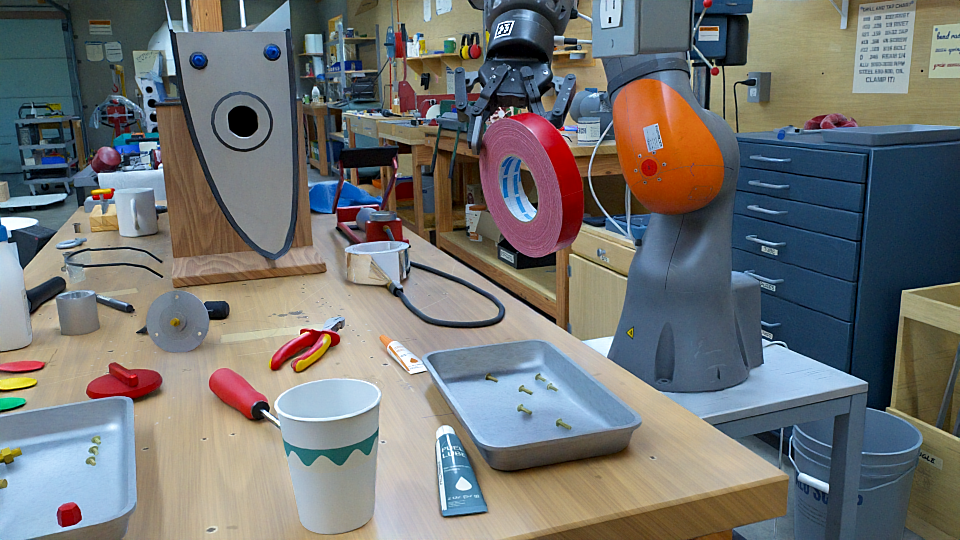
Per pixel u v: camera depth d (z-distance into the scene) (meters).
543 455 0.661
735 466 0.661
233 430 0.756
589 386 0.779
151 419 0.787
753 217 2.449
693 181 1.195
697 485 0.633
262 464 0.687
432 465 0.677
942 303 1.926
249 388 0.791
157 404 0.823
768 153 2.339
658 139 1.193
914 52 2.407
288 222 1.250
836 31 2.686
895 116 2.496
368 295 1.221
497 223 0.881
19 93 11.469
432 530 0.579
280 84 1.203
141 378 0.853
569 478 0.649
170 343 0.983
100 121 10.560
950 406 2.178
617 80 1.259
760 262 2.423
